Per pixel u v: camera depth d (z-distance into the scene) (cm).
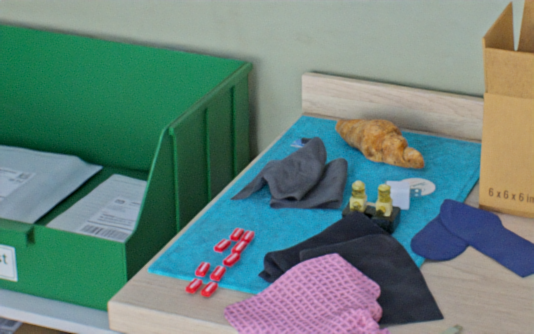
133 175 225.7
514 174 180.7
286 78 216.2
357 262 166.4
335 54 211.7
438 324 158.5
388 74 209.6
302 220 180.1
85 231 202.4
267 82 217.6
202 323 158.7
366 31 208.4
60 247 187.5
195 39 219.6
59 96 227.6
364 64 210.5
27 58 227.2
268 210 182.7
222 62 214.3
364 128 196.7
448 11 202.6
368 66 210.4
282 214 181.6
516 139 178.9
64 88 226.6
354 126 198.6
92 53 222.3
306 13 211.0
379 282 164.6
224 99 206.7
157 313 160.5
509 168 180.7
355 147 199.5
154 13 220.6
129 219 206.1
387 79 210.0
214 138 205.4
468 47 203.5
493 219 180.4
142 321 161.6
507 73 174.5
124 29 223.6
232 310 160.4
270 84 217.6
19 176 216.6
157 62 218.5
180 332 160.2
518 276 168.5
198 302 162.4
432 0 202.9
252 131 221.8
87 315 187.9
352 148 200.2
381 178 191.5
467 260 171.9
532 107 176.5
